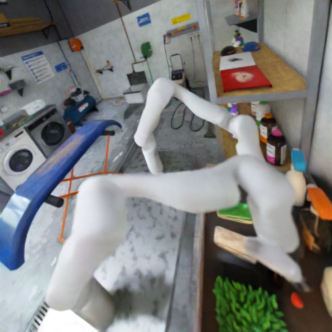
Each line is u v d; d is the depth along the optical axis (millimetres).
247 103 1587
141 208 889
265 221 320
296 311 455
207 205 277
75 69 4384
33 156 2645
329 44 565
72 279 325
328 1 531
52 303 423
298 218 581
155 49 3695
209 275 568
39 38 3589
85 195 282
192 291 570
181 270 1186
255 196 289
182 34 3302
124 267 689
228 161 331
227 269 553
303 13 711
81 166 2587
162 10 3243
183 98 648
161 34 3479
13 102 3029
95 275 697
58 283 370
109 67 4345
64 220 1695
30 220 1071
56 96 3812
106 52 4266
